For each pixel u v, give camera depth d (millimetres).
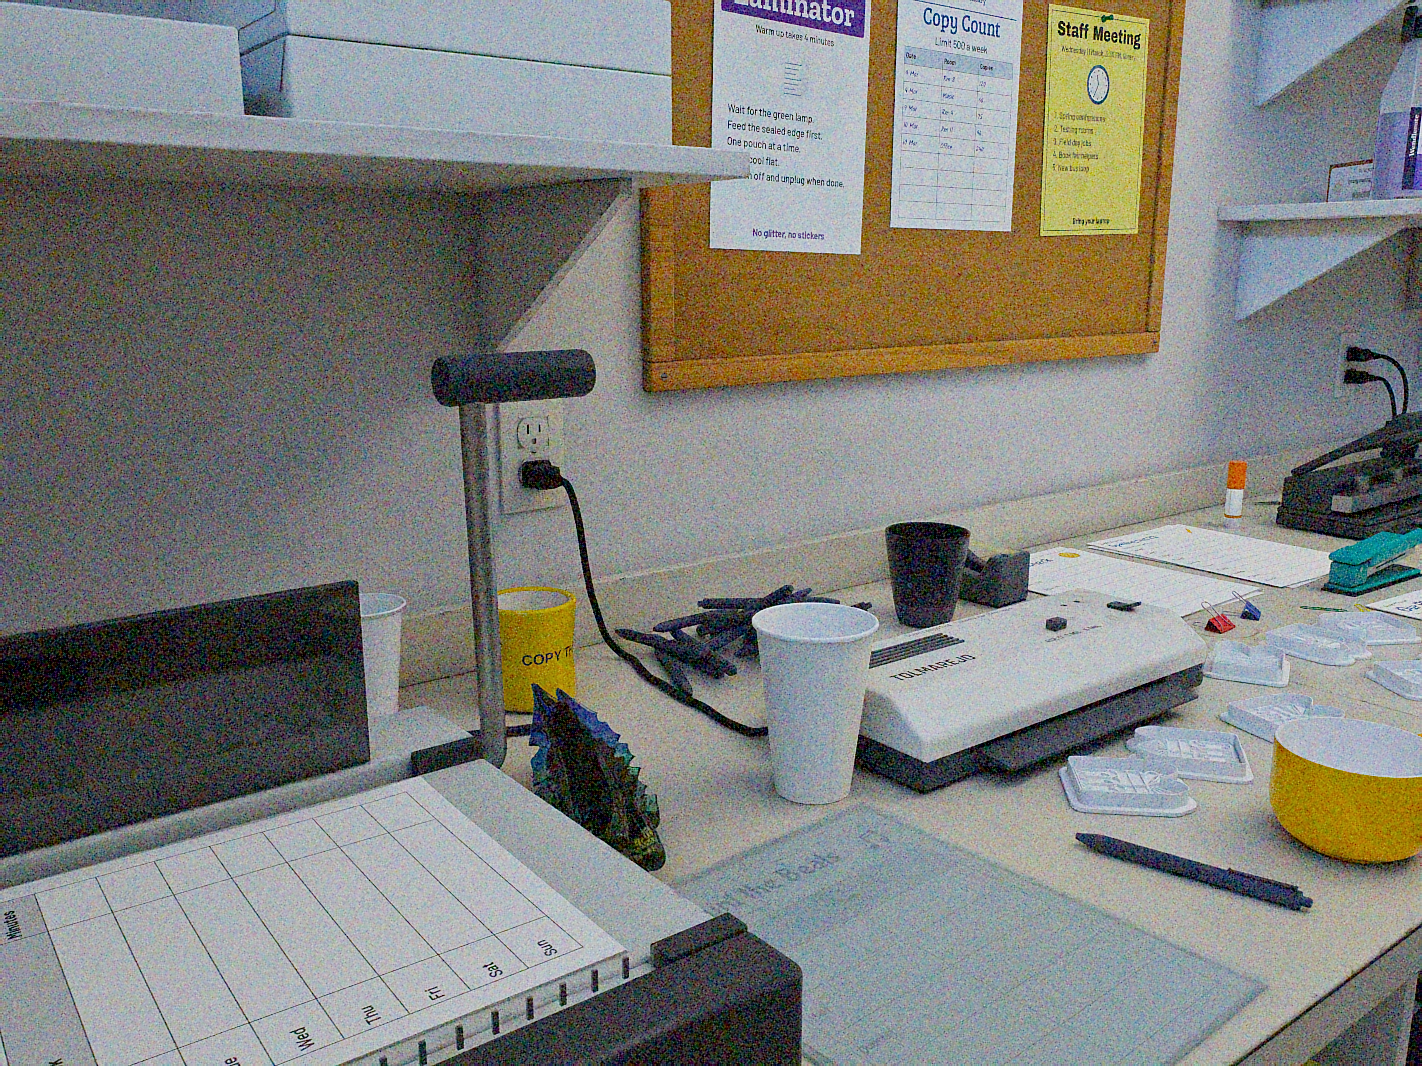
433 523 1109
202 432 971
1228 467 1730
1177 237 1757
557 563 1199
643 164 844
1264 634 1243
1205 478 1872
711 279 1240
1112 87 1584
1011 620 1060
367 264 1030
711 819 831
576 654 1185
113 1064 432
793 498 1379
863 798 863
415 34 762
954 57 1397
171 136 658
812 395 1370
